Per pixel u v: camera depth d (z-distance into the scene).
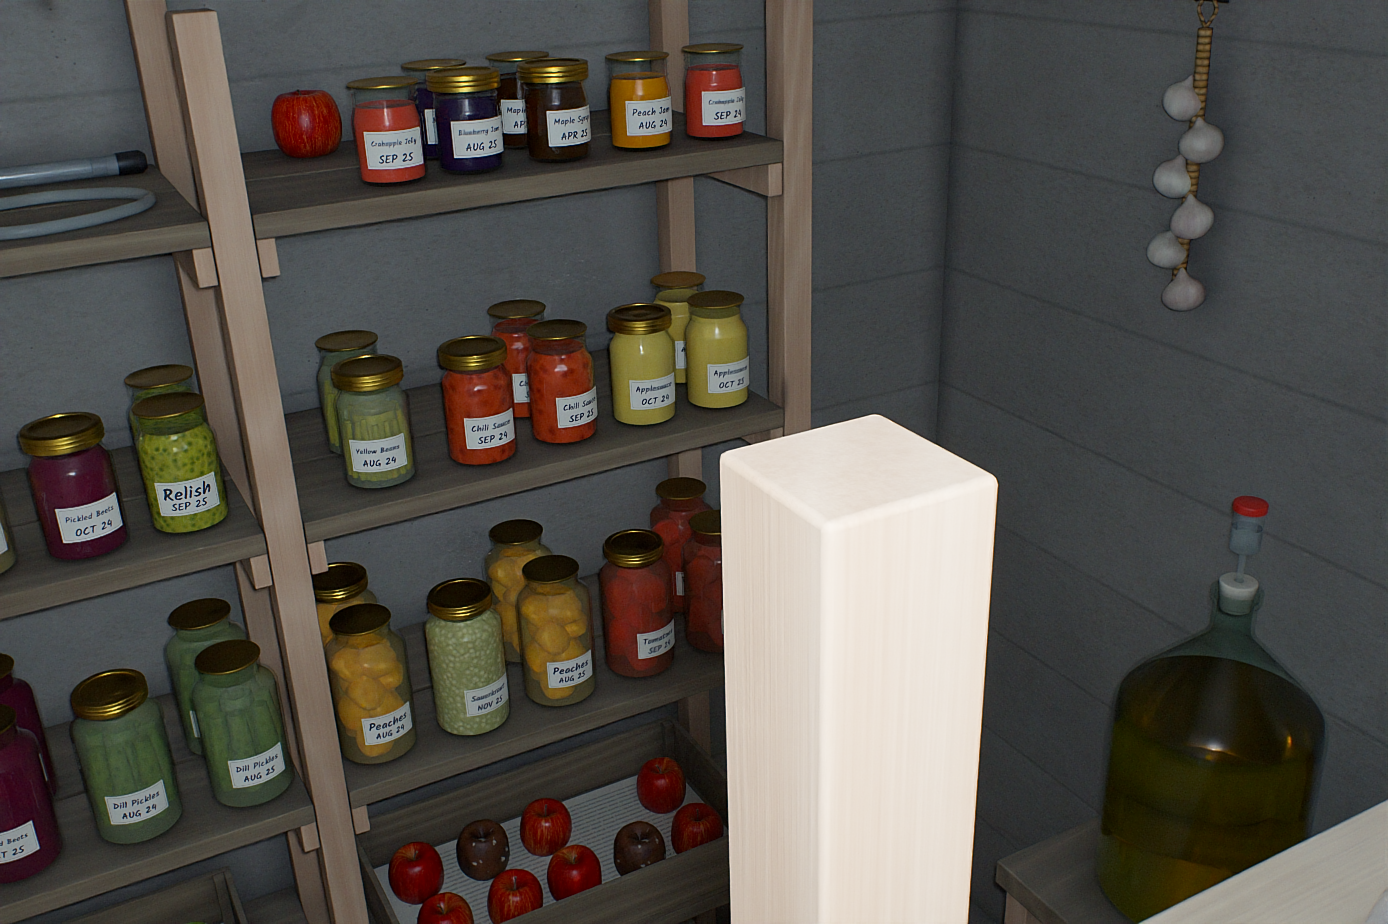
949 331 2.108
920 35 1.914
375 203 1.293
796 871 0.265
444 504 1.442
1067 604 2.003
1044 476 1.985
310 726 1.458
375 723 1.525
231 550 1.345
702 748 2.018
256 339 1.283
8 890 1.383
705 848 1.814
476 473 1.473
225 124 1.203
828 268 1.979
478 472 1.475
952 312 2.091
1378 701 1.554
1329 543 1.565
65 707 1.655
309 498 1.428
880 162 1.958
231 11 1.472
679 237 1.793
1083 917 1.613
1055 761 2.113
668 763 2.013
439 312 1.711
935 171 2.011
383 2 1.546
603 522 1.944
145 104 1.440
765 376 1.992
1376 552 1.512
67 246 1.176
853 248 1.988
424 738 1.602
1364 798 1.602
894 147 1.960
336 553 1.758
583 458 1.506
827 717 0.242
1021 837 2.239
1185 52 1.591
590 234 1.774
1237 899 0.393
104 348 1.531
